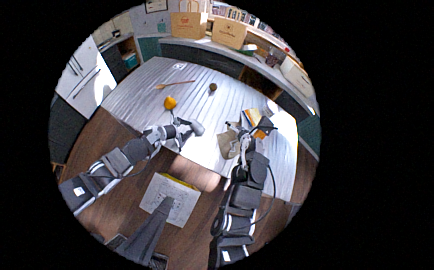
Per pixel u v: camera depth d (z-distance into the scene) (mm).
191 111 549
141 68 743
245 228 115
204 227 853
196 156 456
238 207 148
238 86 651
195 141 484
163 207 386
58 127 752
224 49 617
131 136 1294
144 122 523
